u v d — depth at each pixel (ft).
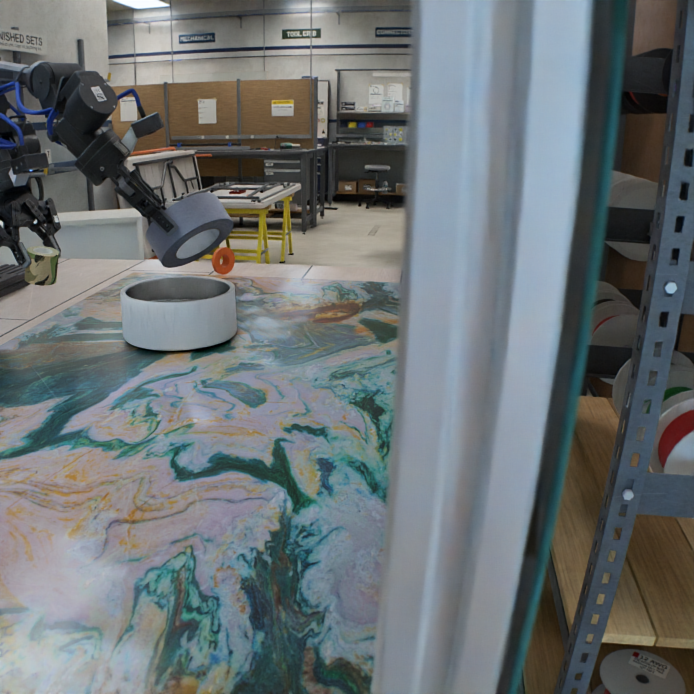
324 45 31.267
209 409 2.578
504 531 0.445
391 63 30.914
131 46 33.221
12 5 11.581
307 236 23.500
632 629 3.207
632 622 3.256
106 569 1.651
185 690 1.284
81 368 3.012
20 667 1.327
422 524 0.457
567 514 4.241
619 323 4.470
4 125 3.341
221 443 2.308
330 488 2.023
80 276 4.829
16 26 11.806
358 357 3.121
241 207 15.492
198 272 4.882
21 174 3.283
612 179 4.740
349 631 1.443
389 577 0.478
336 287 4.405
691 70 2.132
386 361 3.068
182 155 18.858
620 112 4.835
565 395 0.423
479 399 0.439
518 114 0.356
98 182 3.051
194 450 2.260
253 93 24.271
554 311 0.386
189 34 32.396
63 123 2.927
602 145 0.359
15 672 1.313
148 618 1.484
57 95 2.886
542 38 0.335
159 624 1.466
